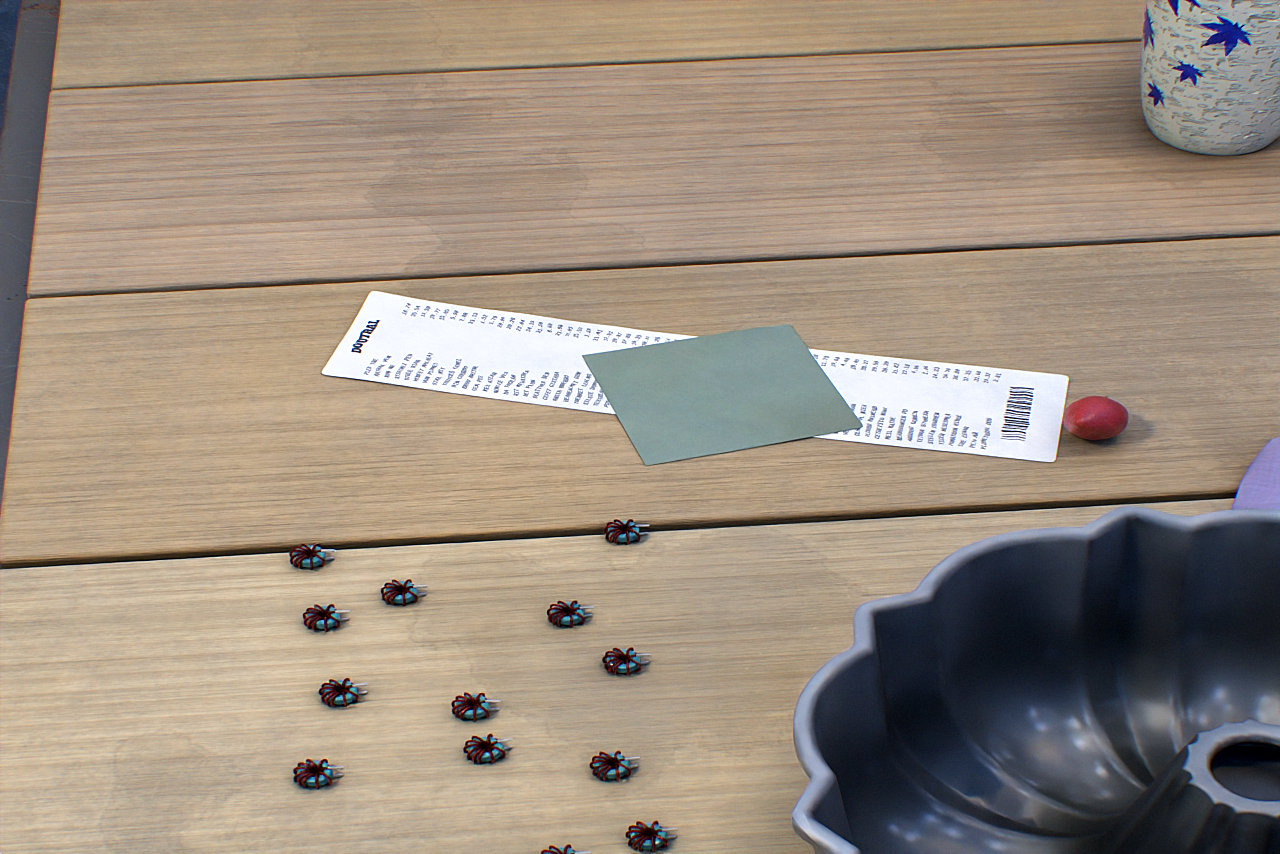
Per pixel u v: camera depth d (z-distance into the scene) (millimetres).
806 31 1244
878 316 1051
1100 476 967
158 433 988
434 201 1120
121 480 965
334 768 838
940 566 796
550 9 1261
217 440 985
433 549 934
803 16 1256
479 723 862
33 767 846
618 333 1040
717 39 1237
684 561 929
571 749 852
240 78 1209
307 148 1155
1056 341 1037
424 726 861
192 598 913
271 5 1265
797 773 844
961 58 1221
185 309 1055
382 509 952
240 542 937
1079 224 1106
